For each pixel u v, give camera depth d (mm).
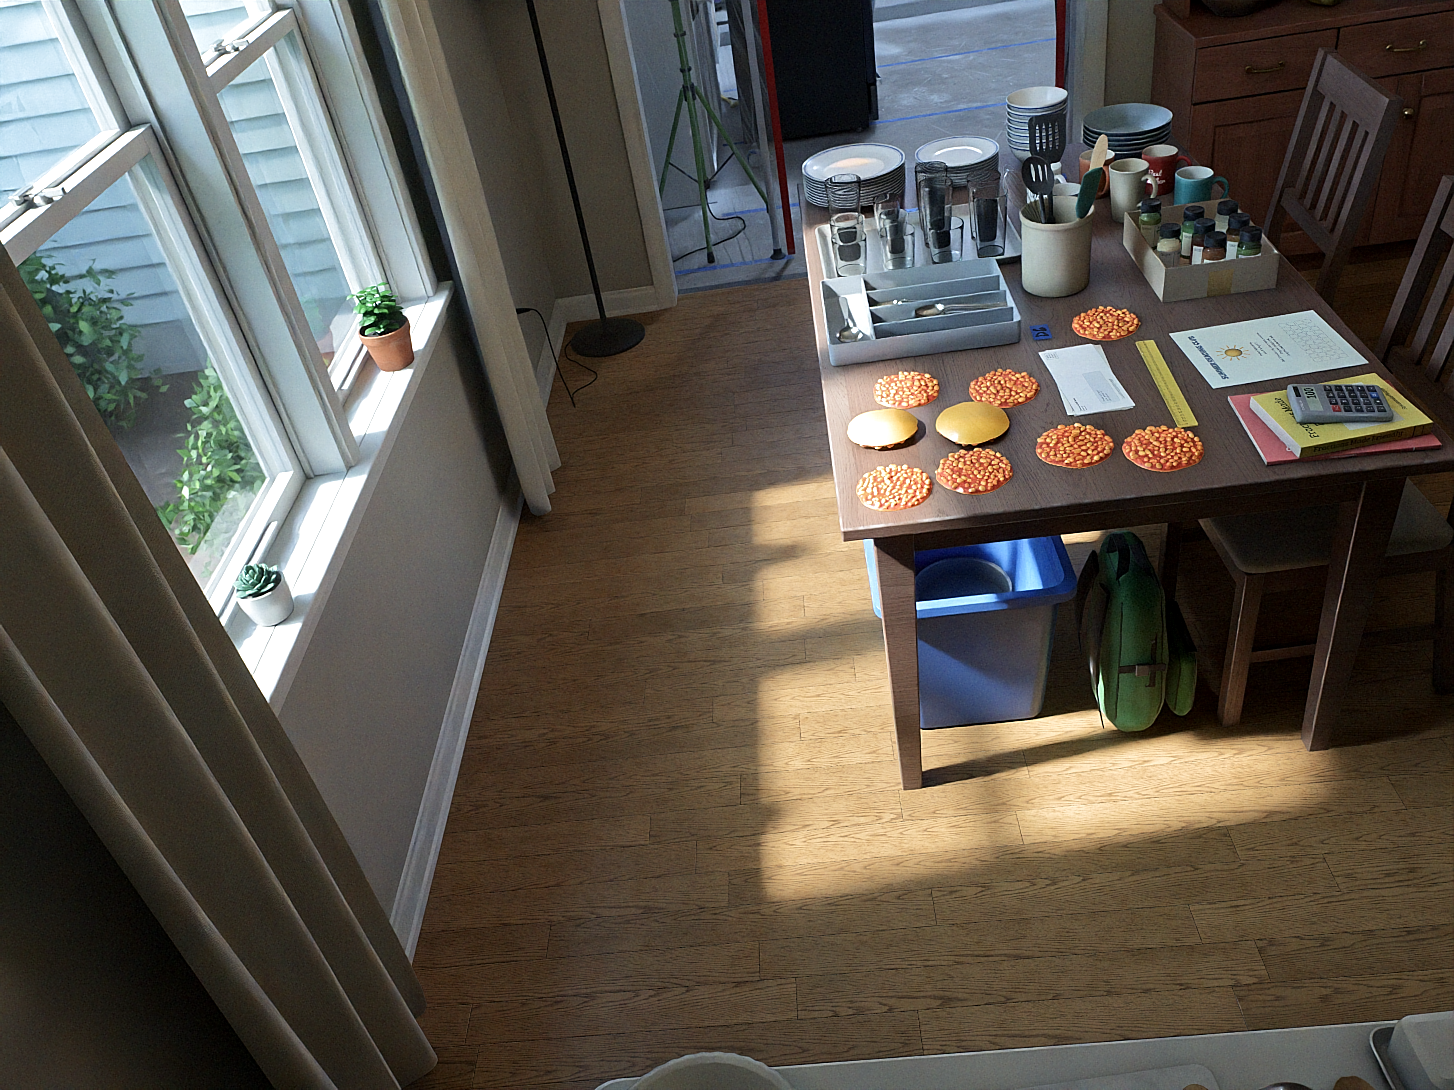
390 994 1927
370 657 2318
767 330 4175
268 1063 1567
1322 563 2188
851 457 2111
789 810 2447
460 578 2928
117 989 1437
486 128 3699
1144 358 2223
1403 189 3722
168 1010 1534
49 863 1344
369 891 1946
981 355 2329
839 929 2205
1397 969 1984
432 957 2290
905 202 2997
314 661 2072
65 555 1242
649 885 2349
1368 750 2349
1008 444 2070
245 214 2006
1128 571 2288
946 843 2323
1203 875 2181
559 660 2931
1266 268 2342
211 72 2121
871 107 5606
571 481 3579
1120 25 3839
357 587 2295
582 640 2979
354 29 2588
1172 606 2476
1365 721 2408
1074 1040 1970
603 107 4004
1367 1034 1174
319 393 2220
